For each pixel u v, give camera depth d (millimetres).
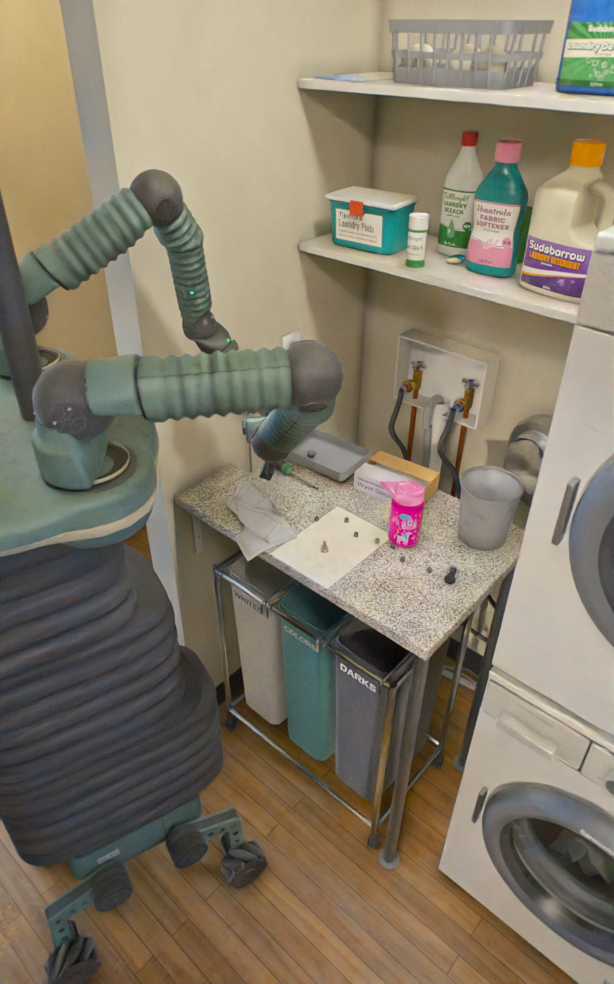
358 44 1570
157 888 1798
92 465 910
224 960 1660
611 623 1037
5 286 940
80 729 1292
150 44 1196
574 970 1591
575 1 1137
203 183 1400
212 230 1467
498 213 1392
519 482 1496
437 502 1677
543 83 1387
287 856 1866
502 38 1432
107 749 1369
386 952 1672
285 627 1710
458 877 1770
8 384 1170
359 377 2134
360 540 1558
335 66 1544
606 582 1025
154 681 1335
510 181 1357
